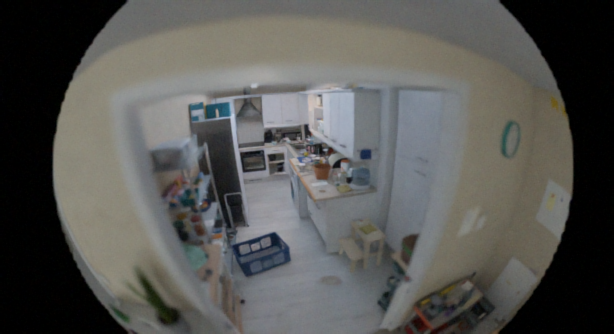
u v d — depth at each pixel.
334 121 2.717
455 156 0.877
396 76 0.668
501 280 1.322
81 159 0.473
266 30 0.534
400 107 2.056
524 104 0.966
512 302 1.004
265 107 4.673
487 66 0.773
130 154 0.533
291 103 4.788
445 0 0.301
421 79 0.695
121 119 0.488
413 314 1.357
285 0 0.405
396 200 2.356
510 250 1.363
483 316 1.197
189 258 1.382
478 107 0.834
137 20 0.280
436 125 1.629
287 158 4.937
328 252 2.693
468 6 0.284
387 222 2.584
